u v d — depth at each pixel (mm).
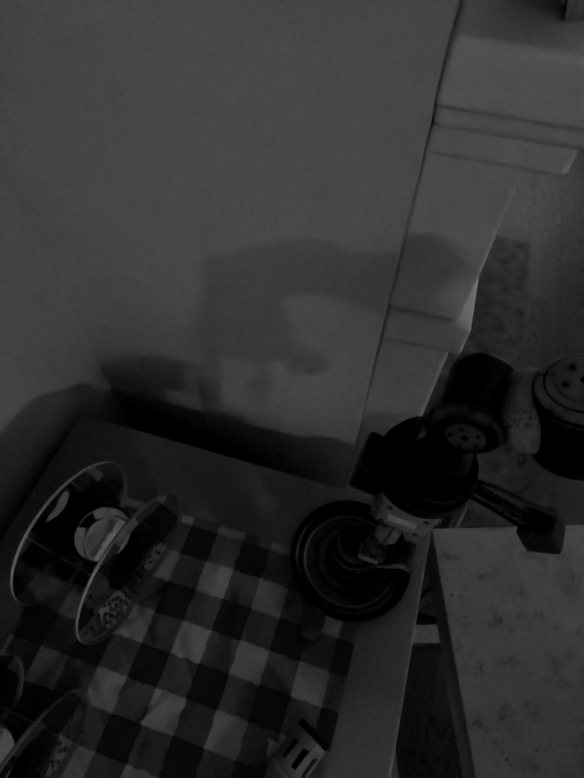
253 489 606
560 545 346
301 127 352
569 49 279
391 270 428
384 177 363
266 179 394
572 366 252
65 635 517
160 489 604
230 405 695
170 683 494
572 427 239
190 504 595
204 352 611
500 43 284
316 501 599
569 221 2123
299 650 512
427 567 629
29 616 526
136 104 375
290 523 584
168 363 656
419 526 359
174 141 391
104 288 568
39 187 473
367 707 487
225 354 601
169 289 535
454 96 310
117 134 401
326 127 347
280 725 477
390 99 320
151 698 487
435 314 515
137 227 476
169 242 480
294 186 391
